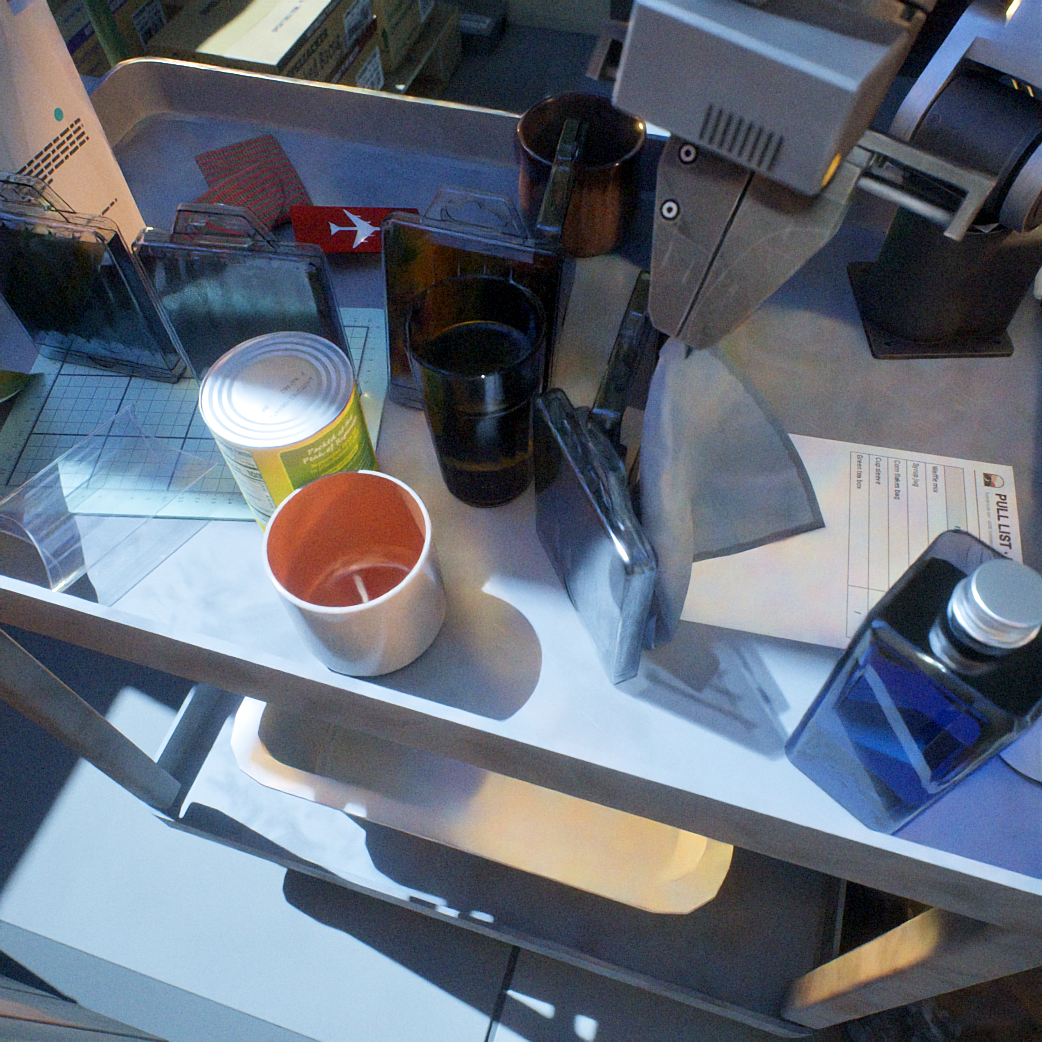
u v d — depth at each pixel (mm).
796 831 381
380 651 432
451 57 2167
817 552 495
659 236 347
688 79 244
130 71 719
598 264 633
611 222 602
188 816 1032
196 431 555
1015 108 466
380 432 554
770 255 331
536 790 1033
